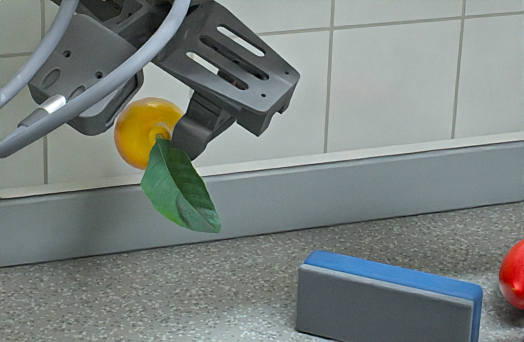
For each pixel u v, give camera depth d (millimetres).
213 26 815
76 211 985
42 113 707
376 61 1029
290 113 1022
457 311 868
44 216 979
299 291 907
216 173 1015
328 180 1041
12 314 928
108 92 647
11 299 945
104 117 732
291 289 969
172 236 1016
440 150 1067
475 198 1088
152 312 935
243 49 808
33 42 943
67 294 954
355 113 1038
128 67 644
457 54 1049
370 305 890
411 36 1031
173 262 999
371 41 1022
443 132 1068
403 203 1068
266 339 909
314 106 1026
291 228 1045
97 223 993
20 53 942
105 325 919
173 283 971
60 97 717
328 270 900
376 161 1049
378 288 884
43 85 722
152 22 764
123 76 644
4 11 929
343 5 1006
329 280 896
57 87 721
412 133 1060
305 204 1042
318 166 1036
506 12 1050
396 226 1060
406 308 881
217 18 821
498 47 1058
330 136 1038
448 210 1084
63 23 683
